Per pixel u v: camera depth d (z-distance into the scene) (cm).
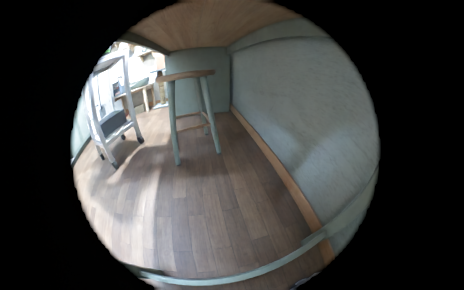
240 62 84.4
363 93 10.8
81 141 69.8
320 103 29.0
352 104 16.4
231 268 26.1
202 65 96.5
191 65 94.0
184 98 112.2
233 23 31.8
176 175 60.2
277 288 15.3
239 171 63.1
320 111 29.9
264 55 51.1
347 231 14.9
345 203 20.2
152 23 17.1
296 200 45.3
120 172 58.2
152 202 46.0
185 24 28.2
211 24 32.6
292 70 36.7
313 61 24.6
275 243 32.7
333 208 25.1
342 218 15.3
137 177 56.8
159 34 31.2
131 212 39.2
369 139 12.4
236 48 68.4
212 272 24.6
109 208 36.4
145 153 74.4
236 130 97.8
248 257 29.4
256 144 82.4
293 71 36.4
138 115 144.1
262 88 63.7
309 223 35.0
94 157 67.6
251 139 87.3
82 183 39.8
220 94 118.5
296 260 24.3
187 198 49.7
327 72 21.3
